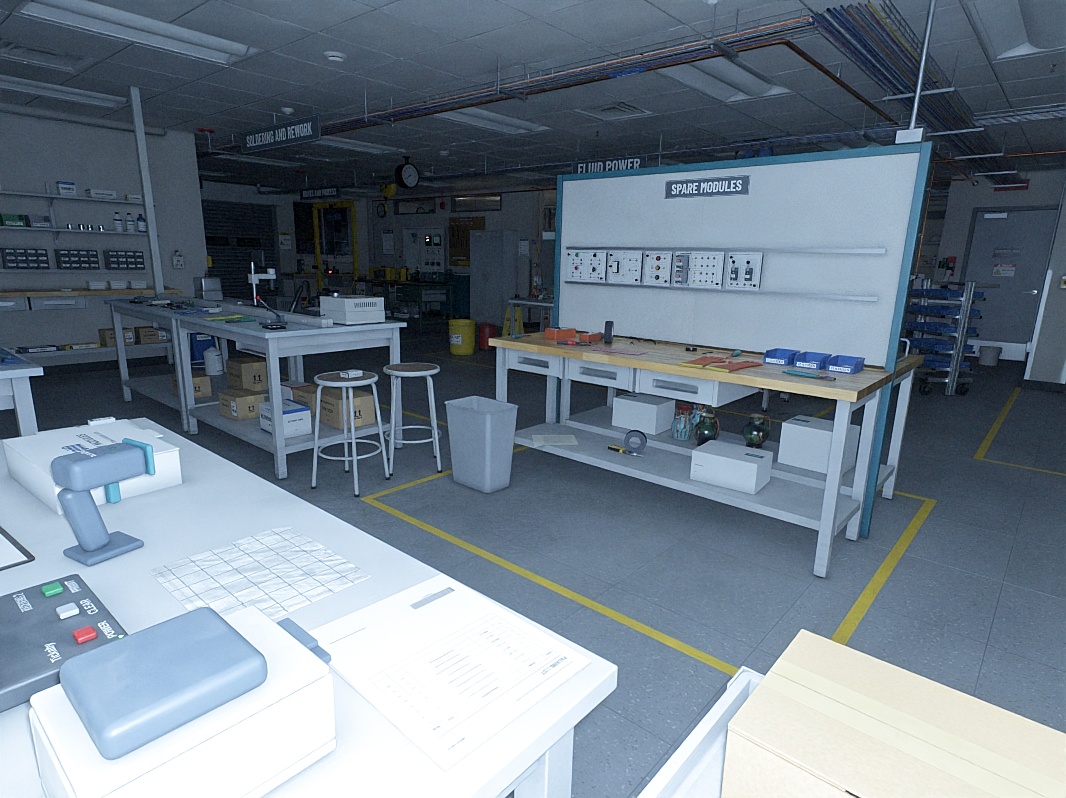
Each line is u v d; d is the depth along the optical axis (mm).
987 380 7521
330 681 558
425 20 3505
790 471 3428
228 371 5223
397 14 3429
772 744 484
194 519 1067
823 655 594
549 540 3010
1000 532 3240
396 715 623
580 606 2449
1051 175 8533
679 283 3546
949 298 6345
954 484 3928
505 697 652
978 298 6354
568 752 716
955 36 3603
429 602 825
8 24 3814
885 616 2439
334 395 4191
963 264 9312
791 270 3160
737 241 3319
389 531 3068
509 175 10151
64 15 3738
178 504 1128
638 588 2593
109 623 720
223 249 12569
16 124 6017
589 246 3954
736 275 3301
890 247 2858
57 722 485
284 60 4319
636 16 3374
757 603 2504
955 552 3000
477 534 3056
